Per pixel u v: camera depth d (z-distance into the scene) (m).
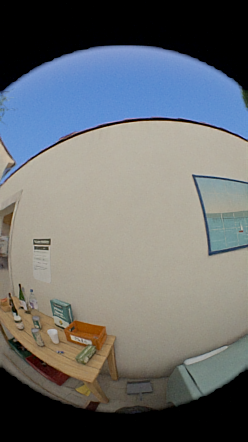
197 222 0.706
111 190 0.874
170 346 0.523
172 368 0.418
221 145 0.791
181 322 0.571
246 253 0.561
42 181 1.108
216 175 0.741
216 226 0.660
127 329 0.628
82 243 0.825
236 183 0.675
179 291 0.635
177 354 0.478
